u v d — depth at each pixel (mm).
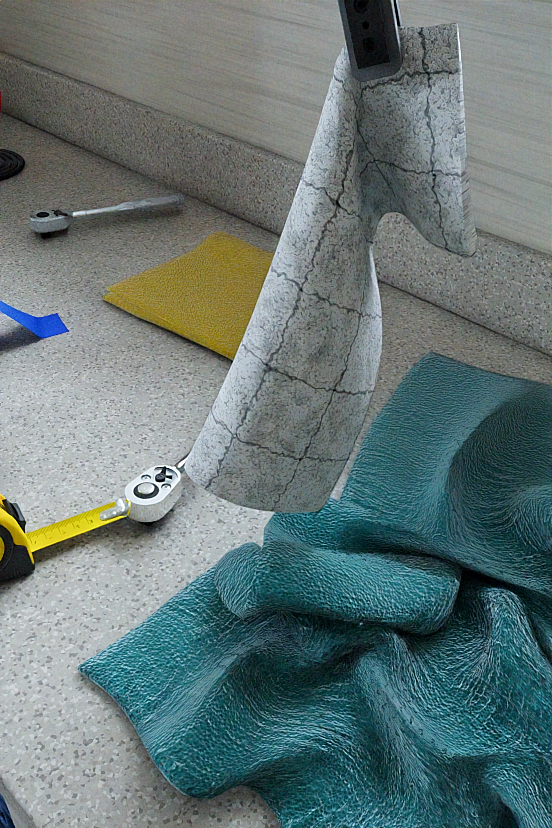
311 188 372
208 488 437
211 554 544
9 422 650
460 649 483
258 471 434
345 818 400
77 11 1045
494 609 472
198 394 688
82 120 1113
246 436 422
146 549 546
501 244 736
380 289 844
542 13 637
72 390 687
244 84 896
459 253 393
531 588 496
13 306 794
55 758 427
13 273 848
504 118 698
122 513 559
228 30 877
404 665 455
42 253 886
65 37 1088
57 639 486
